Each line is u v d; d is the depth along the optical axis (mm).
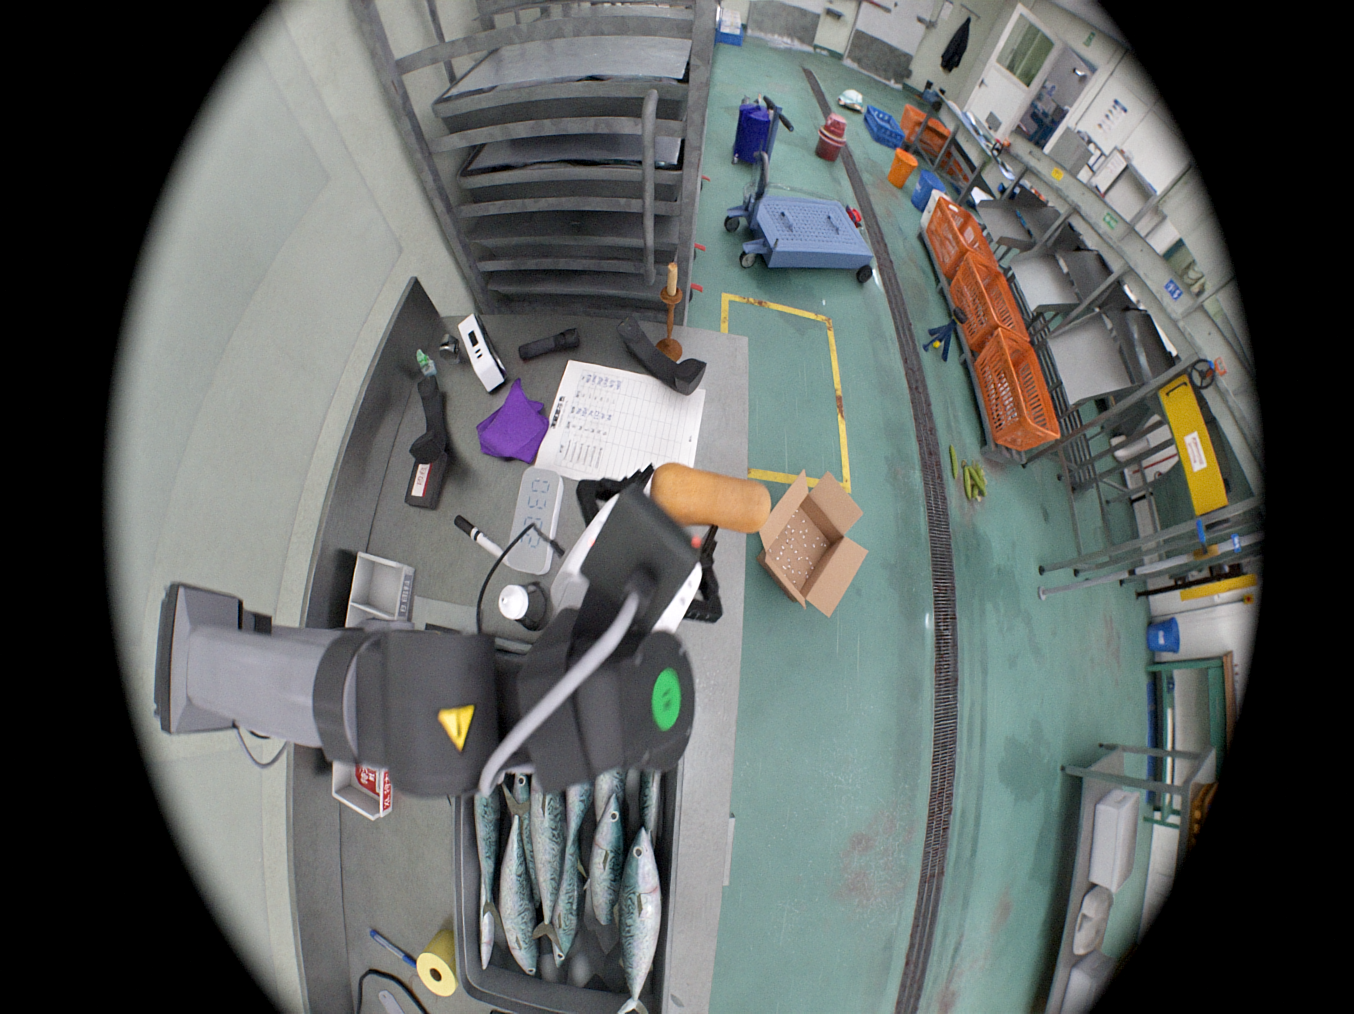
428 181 486
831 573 1294
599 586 148
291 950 182
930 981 882
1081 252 1271
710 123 2508
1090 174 1875
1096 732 1272
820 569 1358
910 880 1070
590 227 691
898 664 1362
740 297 1840
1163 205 551
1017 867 1049
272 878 203
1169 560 705
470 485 570
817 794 1192
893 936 984
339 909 299
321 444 404
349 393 455
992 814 1153
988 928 950
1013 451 1659
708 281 1857
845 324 1873
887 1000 867
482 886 364
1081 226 1107
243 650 88
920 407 1775
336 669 95
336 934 271
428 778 92
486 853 367
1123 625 1514
